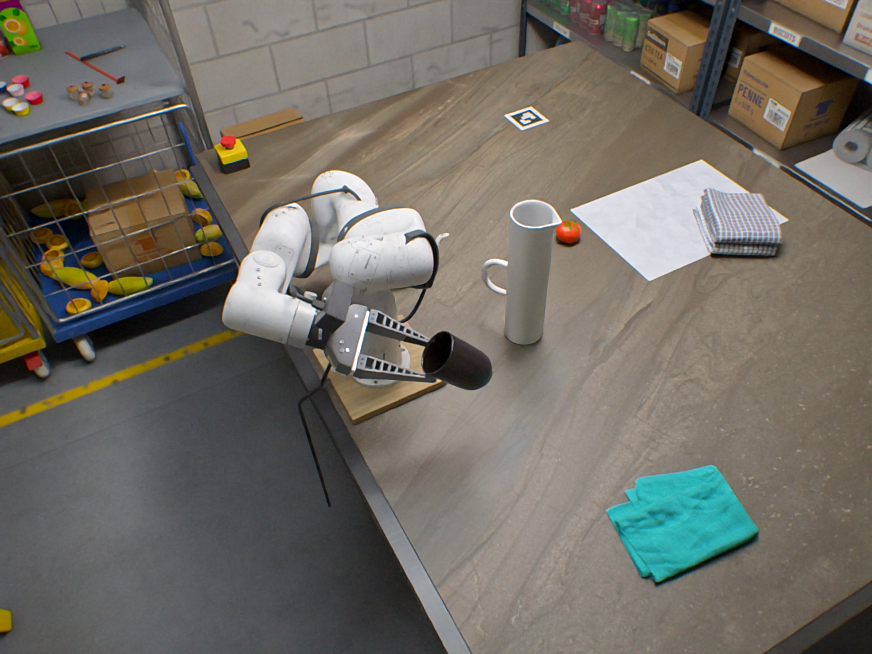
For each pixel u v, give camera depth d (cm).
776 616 105.9
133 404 230.7
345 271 115.7
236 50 266.1
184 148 281.7
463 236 168.2
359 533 197.0
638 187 178.8
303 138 199.8
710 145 190.3
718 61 226.3
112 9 237.4
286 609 183.3
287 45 274.3
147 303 235.2
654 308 150.0
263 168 190.4
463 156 190.9
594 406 133.2
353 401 133.8
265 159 193.3
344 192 136.9
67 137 188.7
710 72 233.4
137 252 235.7
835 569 110.4
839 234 163.9
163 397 232.2
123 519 202.5
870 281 153.1
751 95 228.2
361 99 305.7
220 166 191.8
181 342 248.6
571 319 148.6
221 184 186.1
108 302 229.2
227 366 240.3
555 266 159.9
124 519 202.5
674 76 248.1
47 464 216.1
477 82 217.8
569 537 115.6
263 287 108.5
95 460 216.5
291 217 131.4
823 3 197.7
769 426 128.8
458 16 301.9
